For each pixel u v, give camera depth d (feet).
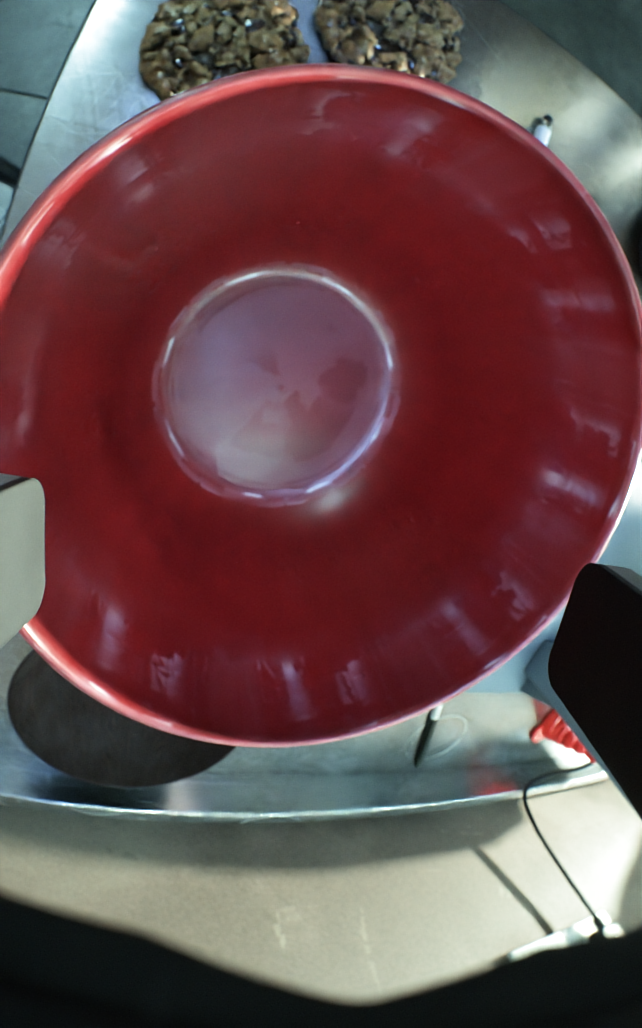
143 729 1.322
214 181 0.593
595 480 0.793
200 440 1.020
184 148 0.467
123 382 0.864
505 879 1.590
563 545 0.844
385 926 1.307
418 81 0.400
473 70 0.790
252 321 0.936
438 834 1.730
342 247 0.858
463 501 1.012
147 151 0.429
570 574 0.823
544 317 0.752
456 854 1.658
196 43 0.625
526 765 2.078
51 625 0.627
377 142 0.545
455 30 0.709
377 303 0.963
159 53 0.628
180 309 0.875
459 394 0.994
